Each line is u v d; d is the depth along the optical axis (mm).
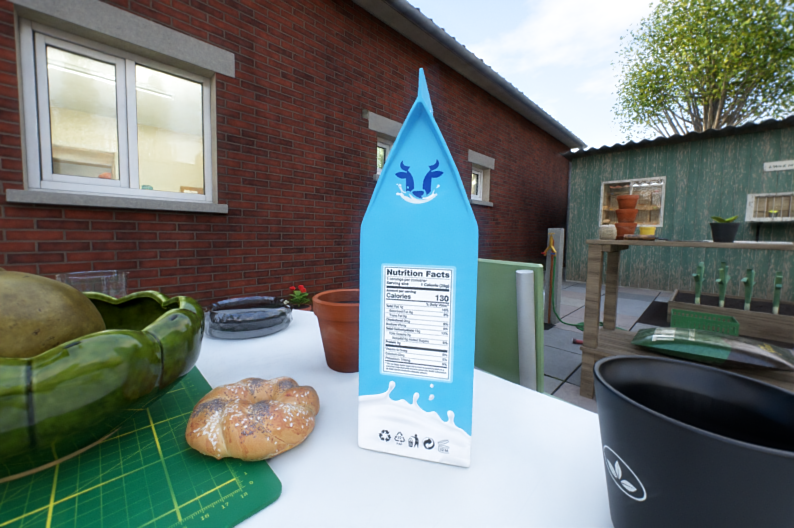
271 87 2689
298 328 496
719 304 3069
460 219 196
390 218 207
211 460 205
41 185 1885
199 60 2300
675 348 1477
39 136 1919
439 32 3680
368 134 3477
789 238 4014
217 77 2394
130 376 186
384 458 214
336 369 344
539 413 271
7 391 150
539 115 6130
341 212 3281
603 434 160
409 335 208
